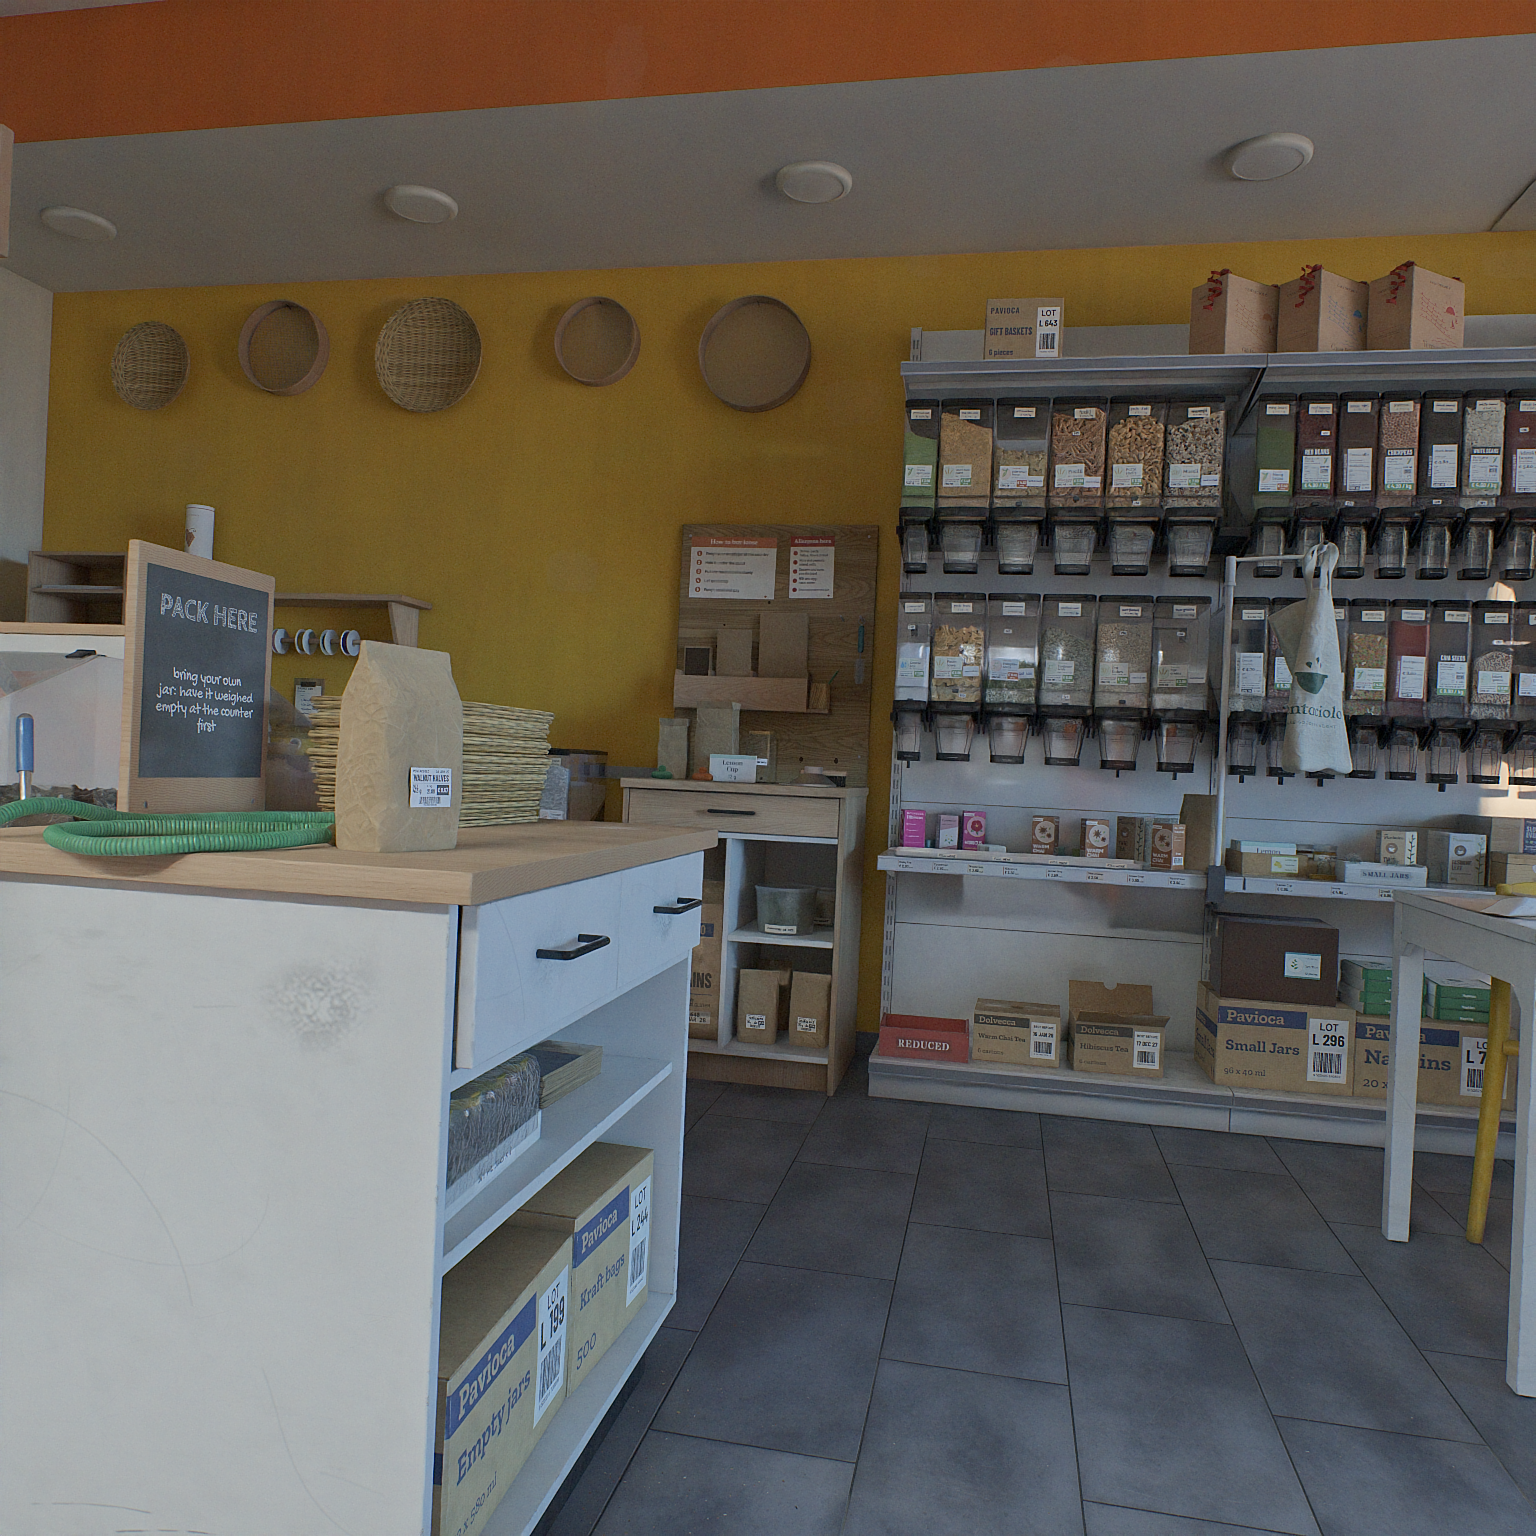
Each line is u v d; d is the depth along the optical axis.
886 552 3.968
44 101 3.452
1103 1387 1.854
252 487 4.450
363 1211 1.058
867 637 3.951
